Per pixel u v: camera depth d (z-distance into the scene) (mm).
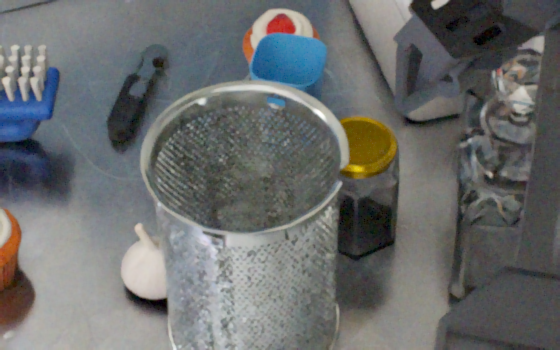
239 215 1119
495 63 857
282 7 1402
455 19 814
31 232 1206
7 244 1131
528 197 654
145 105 1310
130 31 1382
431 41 768
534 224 647
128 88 1302
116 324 1137
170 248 985
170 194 1044
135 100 1290
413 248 1186
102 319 1141
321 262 996
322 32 1375
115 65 1348
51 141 1280
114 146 1274
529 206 652
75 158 1265
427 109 1273
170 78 1334
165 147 1006
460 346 639
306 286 995
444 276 1164
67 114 1304
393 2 1238
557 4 684
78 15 1400
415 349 1114
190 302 1011
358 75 1332
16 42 1374
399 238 1193
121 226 1209
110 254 1188
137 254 1140
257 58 1217
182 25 1386
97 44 1370
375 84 1323
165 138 1001
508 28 802
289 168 1068
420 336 1123
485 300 628
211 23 1387
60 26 1389
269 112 1030
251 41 1287
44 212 1221
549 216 649
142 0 1414
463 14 819
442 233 1196
